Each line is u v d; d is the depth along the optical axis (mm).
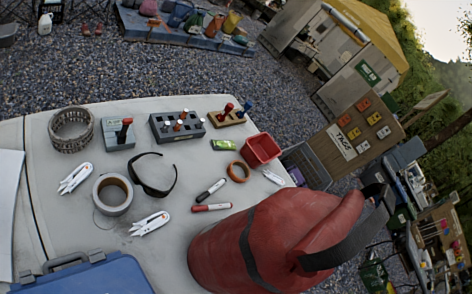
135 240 414
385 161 3106
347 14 3096
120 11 1914
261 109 2656
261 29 5970
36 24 1162
